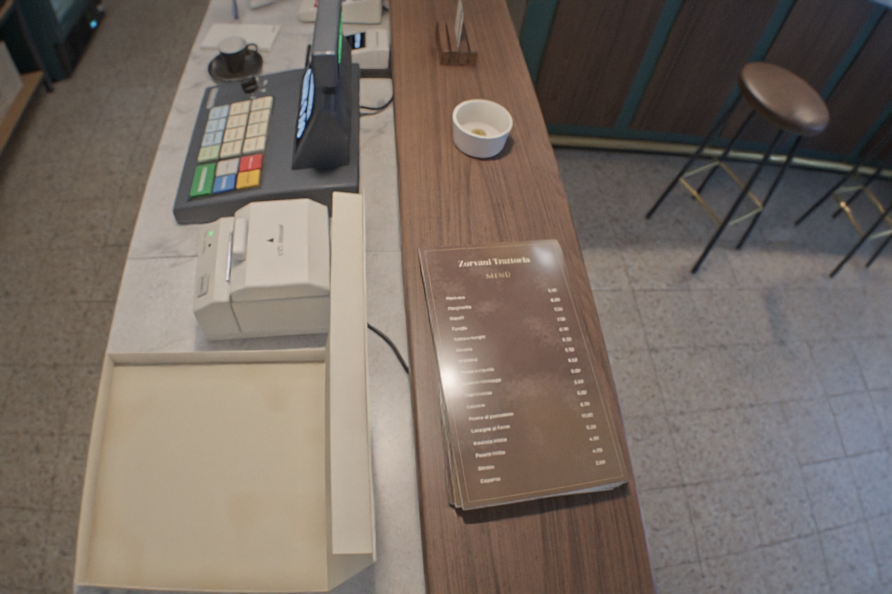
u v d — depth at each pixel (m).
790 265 2.270
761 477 1.755
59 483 1.515
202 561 0.662
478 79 0.906
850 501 1.726
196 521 0.687
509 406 0.589
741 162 2.583
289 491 0.723
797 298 2.178
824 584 1.566
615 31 1.912
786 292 2.189
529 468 0.557
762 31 1.896
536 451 0.567
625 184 2.394
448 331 0.628
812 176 2.623
